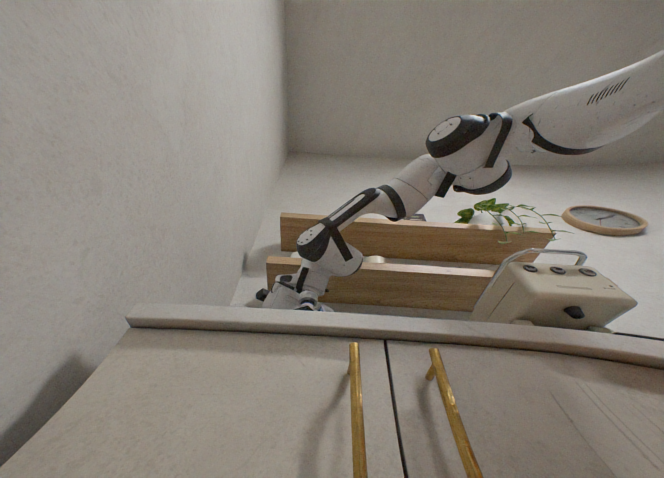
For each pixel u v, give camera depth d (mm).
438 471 333
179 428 346
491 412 381
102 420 353
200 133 730
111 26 474
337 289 1076
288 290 798
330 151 2304
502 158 715
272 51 1494
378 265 1022
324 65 1946
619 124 531
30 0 387
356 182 1963
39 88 368
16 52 359
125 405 363
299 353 422
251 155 1215
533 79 2004
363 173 2080
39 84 369
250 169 1215
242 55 1030
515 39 1888
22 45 366
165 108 579
